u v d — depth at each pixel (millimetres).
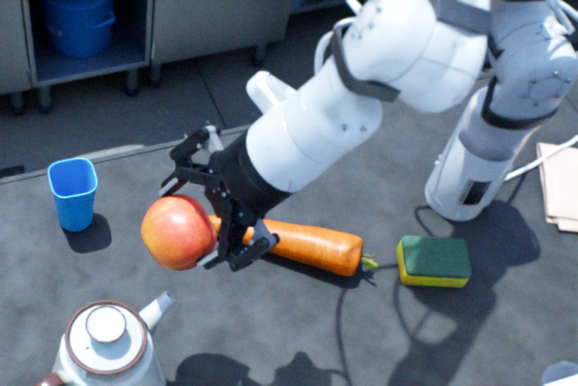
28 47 2228
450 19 608
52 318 1110
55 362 973
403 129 1338
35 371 1067
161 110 2546
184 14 2309
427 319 1146
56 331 1100
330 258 1135
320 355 1105
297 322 1130
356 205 1247
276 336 1117
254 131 739
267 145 721
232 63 2677
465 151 1137
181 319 1122
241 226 835
